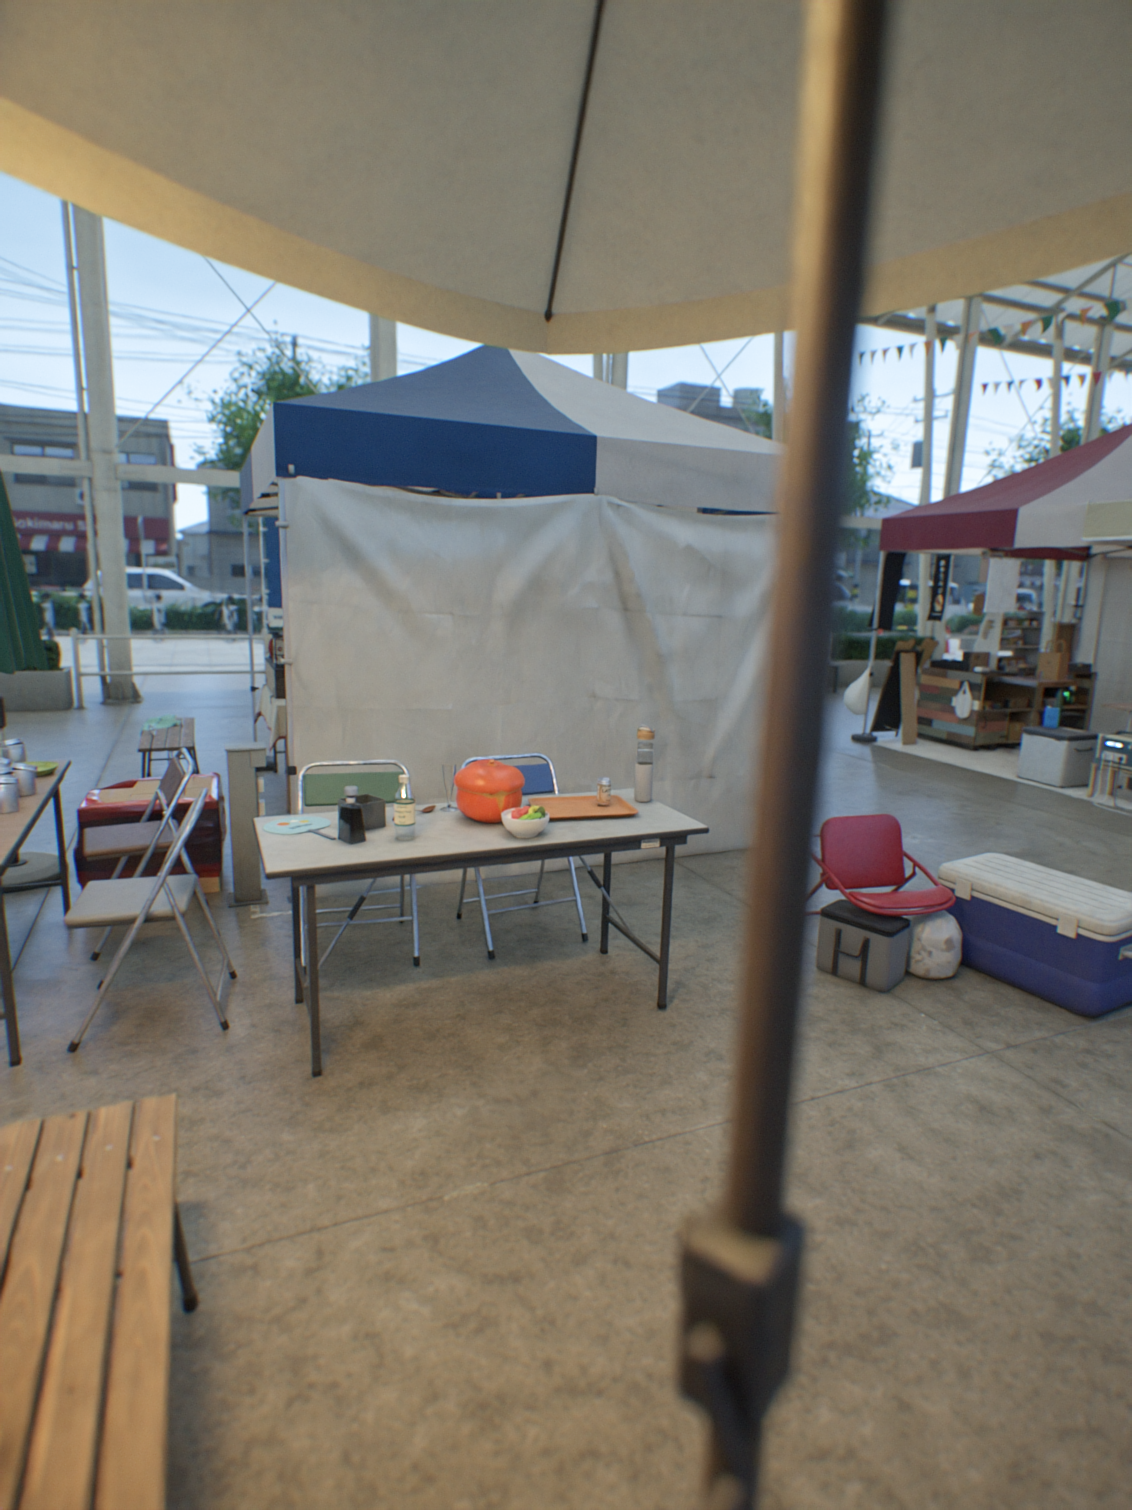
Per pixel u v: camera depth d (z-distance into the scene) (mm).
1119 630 9471
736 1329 618
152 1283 1380
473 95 1599
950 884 3602
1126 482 6696
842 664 12670
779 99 1565
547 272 2263
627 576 4404
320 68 1457
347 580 3875
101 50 1352
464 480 4025
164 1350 1262
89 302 9022
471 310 2252
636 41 1539
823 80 490
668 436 4651
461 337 2239
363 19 1388
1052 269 1707
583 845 2855
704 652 4699
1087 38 1353
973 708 8376
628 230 2021
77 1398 1186
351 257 1953
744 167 1737
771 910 585
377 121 1595
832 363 513
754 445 4805
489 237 2031
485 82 1578
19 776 3158
